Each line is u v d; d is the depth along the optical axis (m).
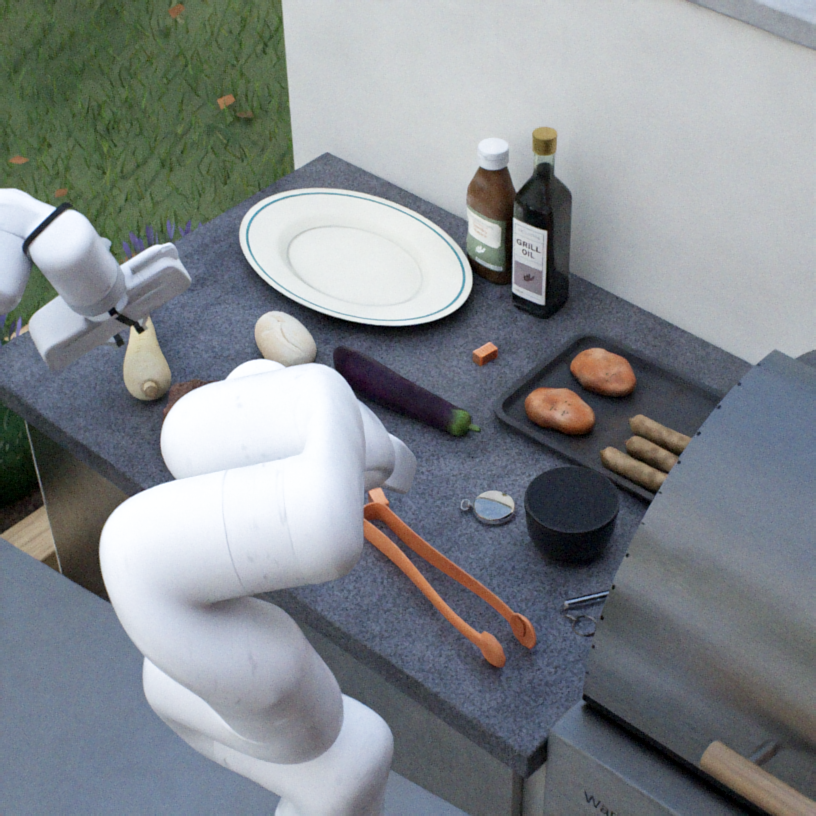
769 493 1.506
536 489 1.821
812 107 1.812
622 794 1.580
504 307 2.178
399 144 2.357
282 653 1.127
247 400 1.168
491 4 2.084
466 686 1.701
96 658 1.760
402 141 2.349
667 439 1.938
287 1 2.368
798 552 1.473
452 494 1.916
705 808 1.537
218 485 1.083
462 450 1.972
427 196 2.372
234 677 1.102
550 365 2.065
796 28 1.757
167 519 1.075
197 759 1.655
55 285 1.823
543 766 1.709
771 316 2.019
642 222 2.095
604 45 1.985
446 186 2.331
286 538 1.062
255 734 1.174
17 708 1.709
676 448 1.933
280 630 1.137
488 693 1.693
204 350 2.128
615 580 1.562
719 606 1.500
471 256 2.221
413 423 2.011
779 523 1.490
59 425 2.026
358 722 1.298
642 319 2.152
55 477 2.179
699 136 1.953
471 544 1.855
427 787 1.873
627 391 2.012
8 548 1.887
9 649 1.771
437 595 1.760
